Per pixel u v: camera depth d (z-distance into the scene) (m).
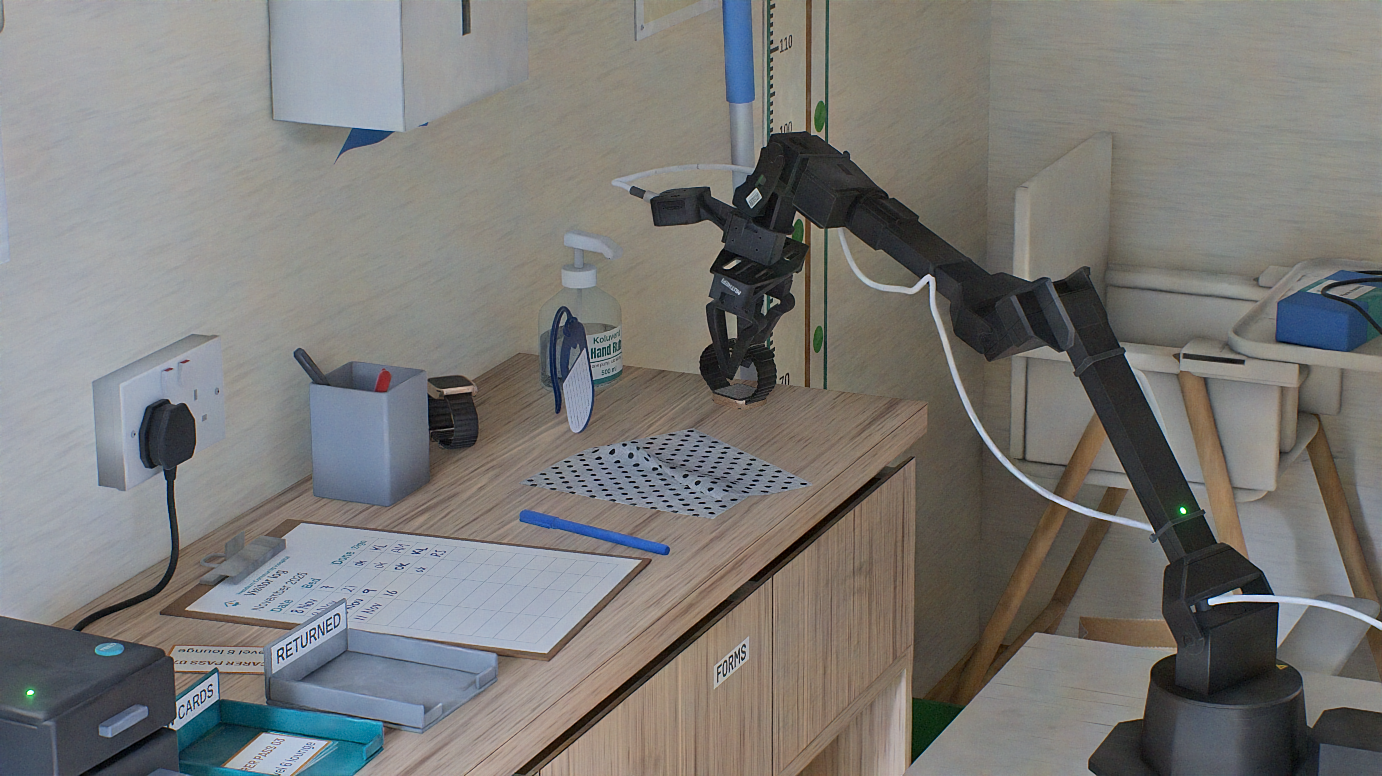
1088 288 2.775
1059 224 4.085
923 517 4.424
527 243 3.231
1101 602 4.617
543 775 2.412
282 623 2.533
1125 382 2.752
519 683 2.423
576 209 3.325
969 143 4.427
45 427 2.507
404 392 2.800
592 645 2.494
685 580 2.627
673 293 3.572
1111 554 4.591
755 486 2.842
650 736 2.588
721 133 3.645
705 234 3.635
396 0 2.679
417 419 2.827
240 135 2.718
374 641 2.461
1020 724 2.843
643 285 3.497
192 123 2.649
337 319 2.901
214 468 2.739
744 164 3.069
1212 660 2.681
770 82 3.751
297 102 2.743
